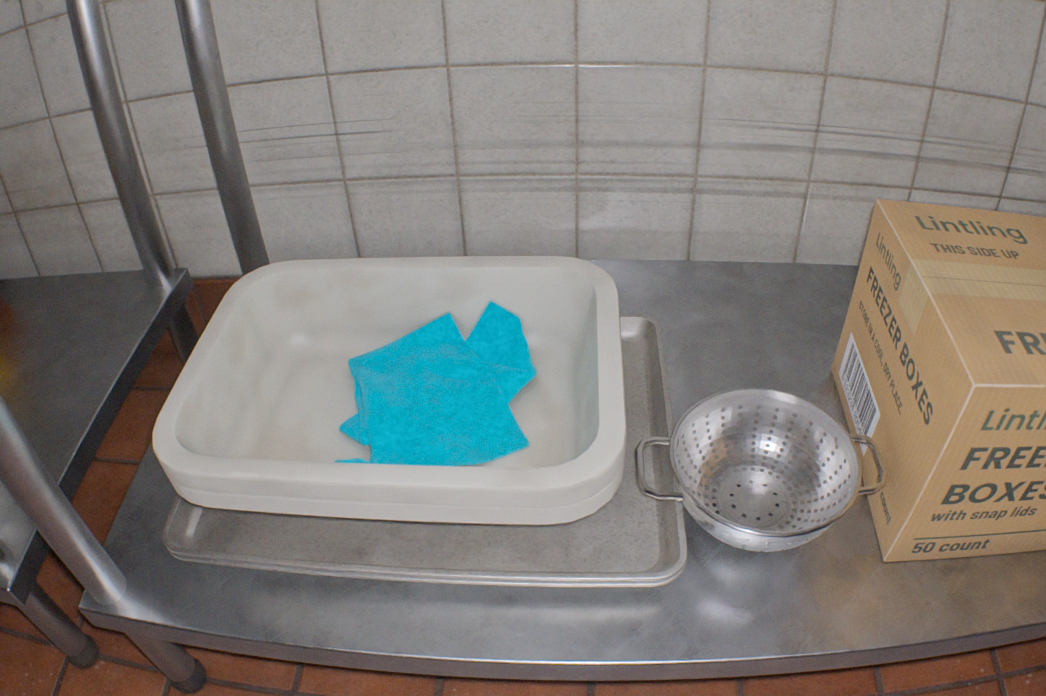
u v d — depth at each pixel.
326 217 0.972
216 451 0.623
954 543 0.573
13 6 0.727
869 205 0.928
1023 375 0.455
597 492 0.541
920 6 0.737
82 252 1.010
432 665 0.551
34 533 0.618
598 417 0.575
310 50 0.812
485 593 0.590
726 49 0.801
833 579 0.585
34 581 0.607
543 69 0.829
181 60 0.811
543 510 0.535
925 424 0.529
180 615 0.562
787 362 0.799
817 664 0.544
